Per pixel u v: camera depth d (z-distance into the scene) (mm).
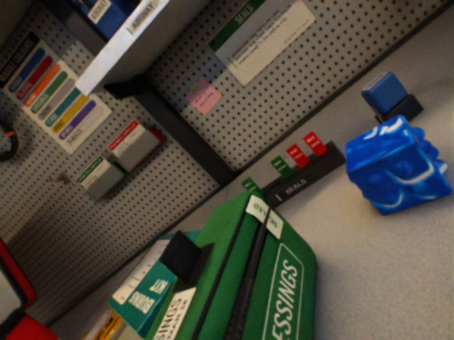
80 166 846
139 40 521
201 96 740
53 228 937
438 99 361
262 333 183
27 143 836
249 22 667
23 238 963
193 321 165
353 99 578
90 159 835
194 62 713
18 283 640
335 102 646
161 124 735
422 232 232
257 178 635
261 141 768
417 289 201
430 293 193
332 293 250
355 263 257
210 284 185
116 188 861
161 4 470
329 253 291
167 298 210
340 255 278
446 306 181
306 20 655
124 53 505
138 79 700
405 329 187
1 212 933
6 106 801
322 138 539
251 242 225
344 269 261
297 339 203
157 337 177
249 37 679
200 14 673
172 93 745
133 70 645
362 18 645
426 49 507
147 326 323
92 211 899
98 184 817
